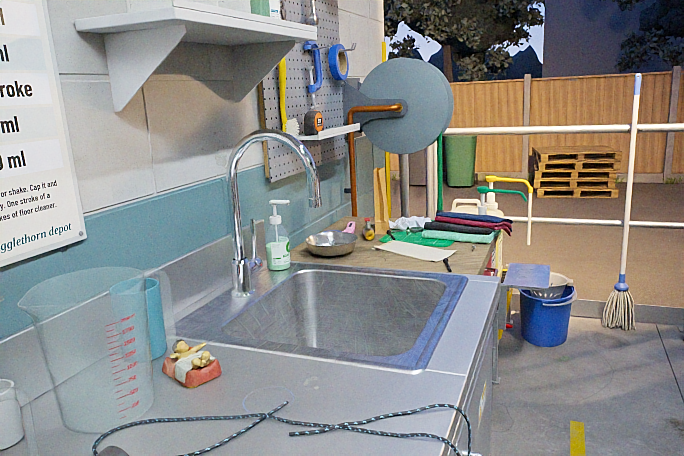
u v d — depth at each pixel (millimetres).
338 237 1607
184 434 714
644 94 9344
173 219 1119
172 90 1098
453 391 782
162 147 1078
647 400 2245
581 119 9813
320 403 769
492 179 2686
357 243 1631
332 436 694
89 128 910
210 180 1235
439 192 2003
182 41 1120
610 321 2887
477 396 1022
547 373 2494
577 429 2084
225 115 1274
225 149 1281
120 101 945
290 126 1459
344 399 776
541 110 10025
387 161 2460
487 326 1034
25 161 794
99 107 927
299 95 1570
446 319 1014
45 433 731
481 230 1581
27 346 802
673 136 9231
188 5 824
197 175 1187
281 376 848
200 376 833
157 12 807
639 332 2843
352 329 1335
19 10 774
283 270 1347
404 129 1913
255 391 809
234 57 1276
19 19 775
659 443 1979
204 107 1198
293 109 1539
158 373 877
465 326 989
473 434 993
